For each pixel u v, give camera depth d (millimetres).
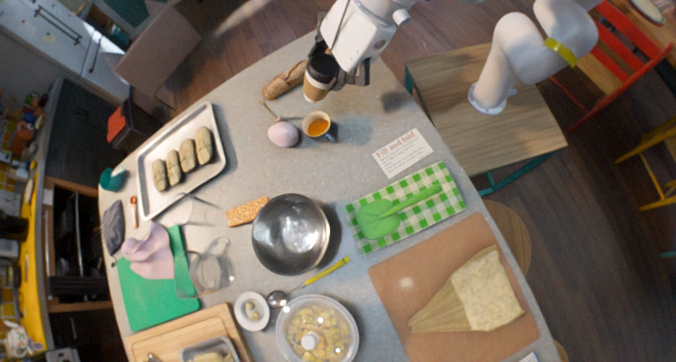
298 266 484
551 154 668
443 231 468
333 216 528
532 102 659
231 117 662
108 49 2063
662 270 884
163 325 531
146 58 1546
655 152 1062
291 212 531
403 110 553
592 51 820
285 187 569
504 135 658
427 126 531
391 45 1722
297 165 576
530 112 654
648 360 754
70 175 1350
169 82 2234
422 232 480
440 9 1724
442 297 431
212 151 625
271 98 623
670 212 944
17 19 891
